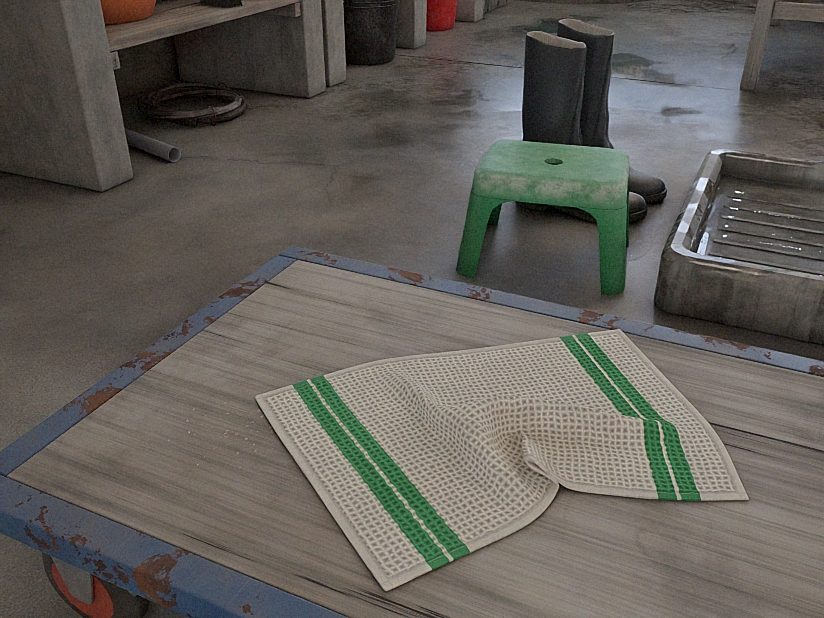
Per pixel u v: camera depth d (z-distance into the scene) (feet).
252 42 8.462
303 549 2.166
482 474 2.393
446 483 2.379
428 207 5.848
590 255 5.144
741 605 2.004
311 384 2.824
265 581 2.071
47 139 6.085
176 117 7.469
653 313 4.490
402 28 10.578
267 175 6.436
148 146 6.808
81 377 3.936
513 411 2.569
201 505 2.313
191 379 2.871
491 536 2.193
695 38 11.306
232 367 2.938
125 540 2.192
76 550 2.198
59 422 2.650
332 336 3.129
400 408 2.702
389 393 2.771
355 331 3.162
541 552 2.157
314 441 2.548
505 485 2.327
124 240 5.344
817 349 4.162
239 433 2.602
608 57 5.672
